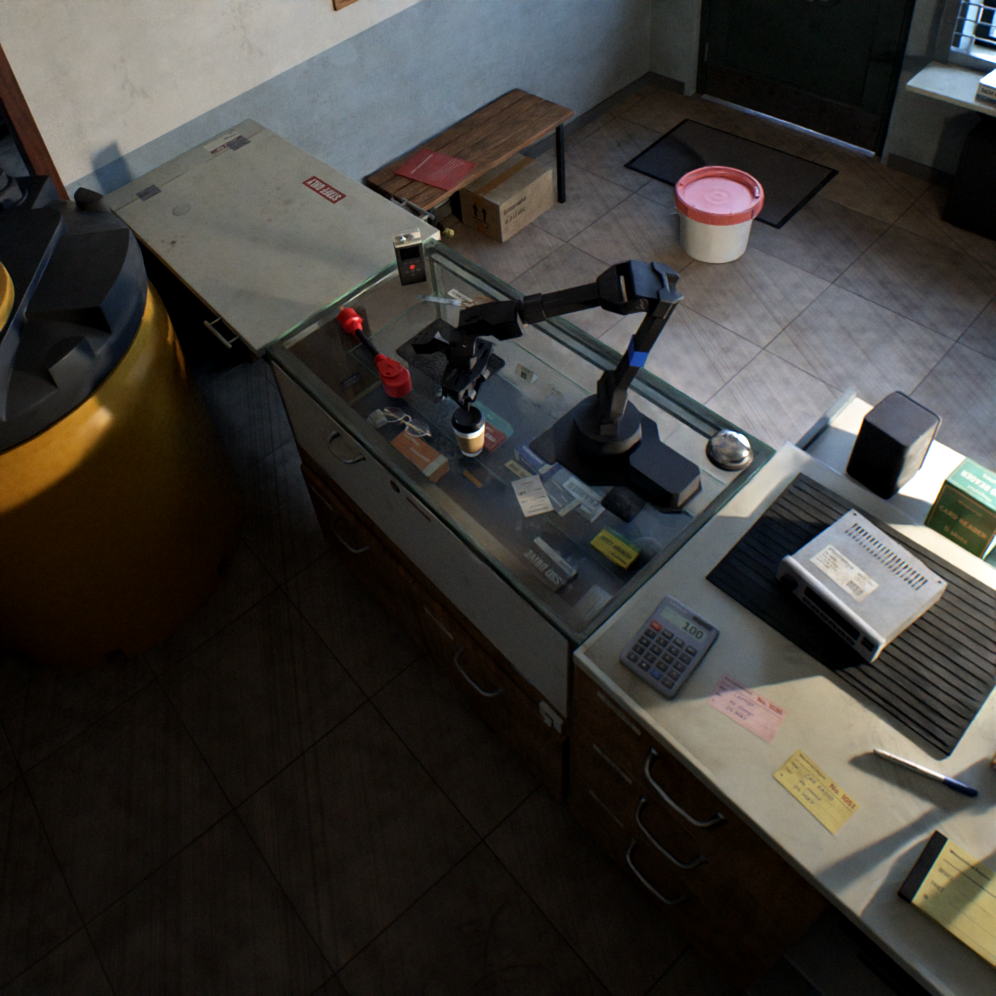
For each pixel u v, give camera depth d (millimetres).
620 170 3856
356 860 1961
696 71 4141
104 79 2668
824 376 2741
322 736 2216
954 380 2601
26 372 1944
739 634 1317
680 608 1357
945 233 3098
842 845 1056
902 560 1289
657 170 3787
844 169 3516
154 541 2336
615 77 4197
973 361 2636
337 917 1871
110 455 2116
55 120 2631
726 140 3846
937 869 994
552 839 1902
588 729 1480
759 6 3690
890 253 3089
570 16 3811
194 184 2766
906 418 1469
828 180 3483
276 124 3122
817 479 1494
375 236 2350
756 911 1248
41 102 2582
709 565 1421
